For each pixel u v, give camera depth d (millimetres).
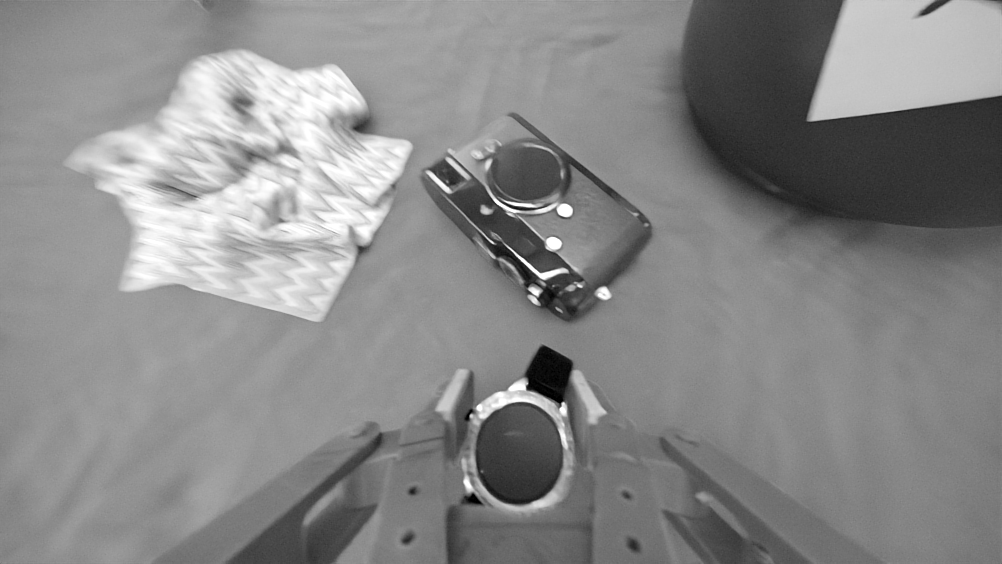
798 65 117
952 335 153
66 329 161
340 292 166
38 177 198
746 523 51
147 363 154
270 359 154
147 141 178
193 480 135
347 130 198
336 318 161
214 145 159
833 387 145
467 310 161
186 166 155
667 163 195
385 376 150
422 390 147
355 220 181
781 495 53
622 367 150
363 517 69
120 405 147
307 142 163
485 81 224
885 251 171
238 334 158
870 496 130
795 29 113
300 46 242
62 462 138
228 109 178
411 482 51
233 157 169
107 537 128
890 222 146
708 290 164
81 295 167
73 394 149
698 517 66
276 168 167
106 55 241
